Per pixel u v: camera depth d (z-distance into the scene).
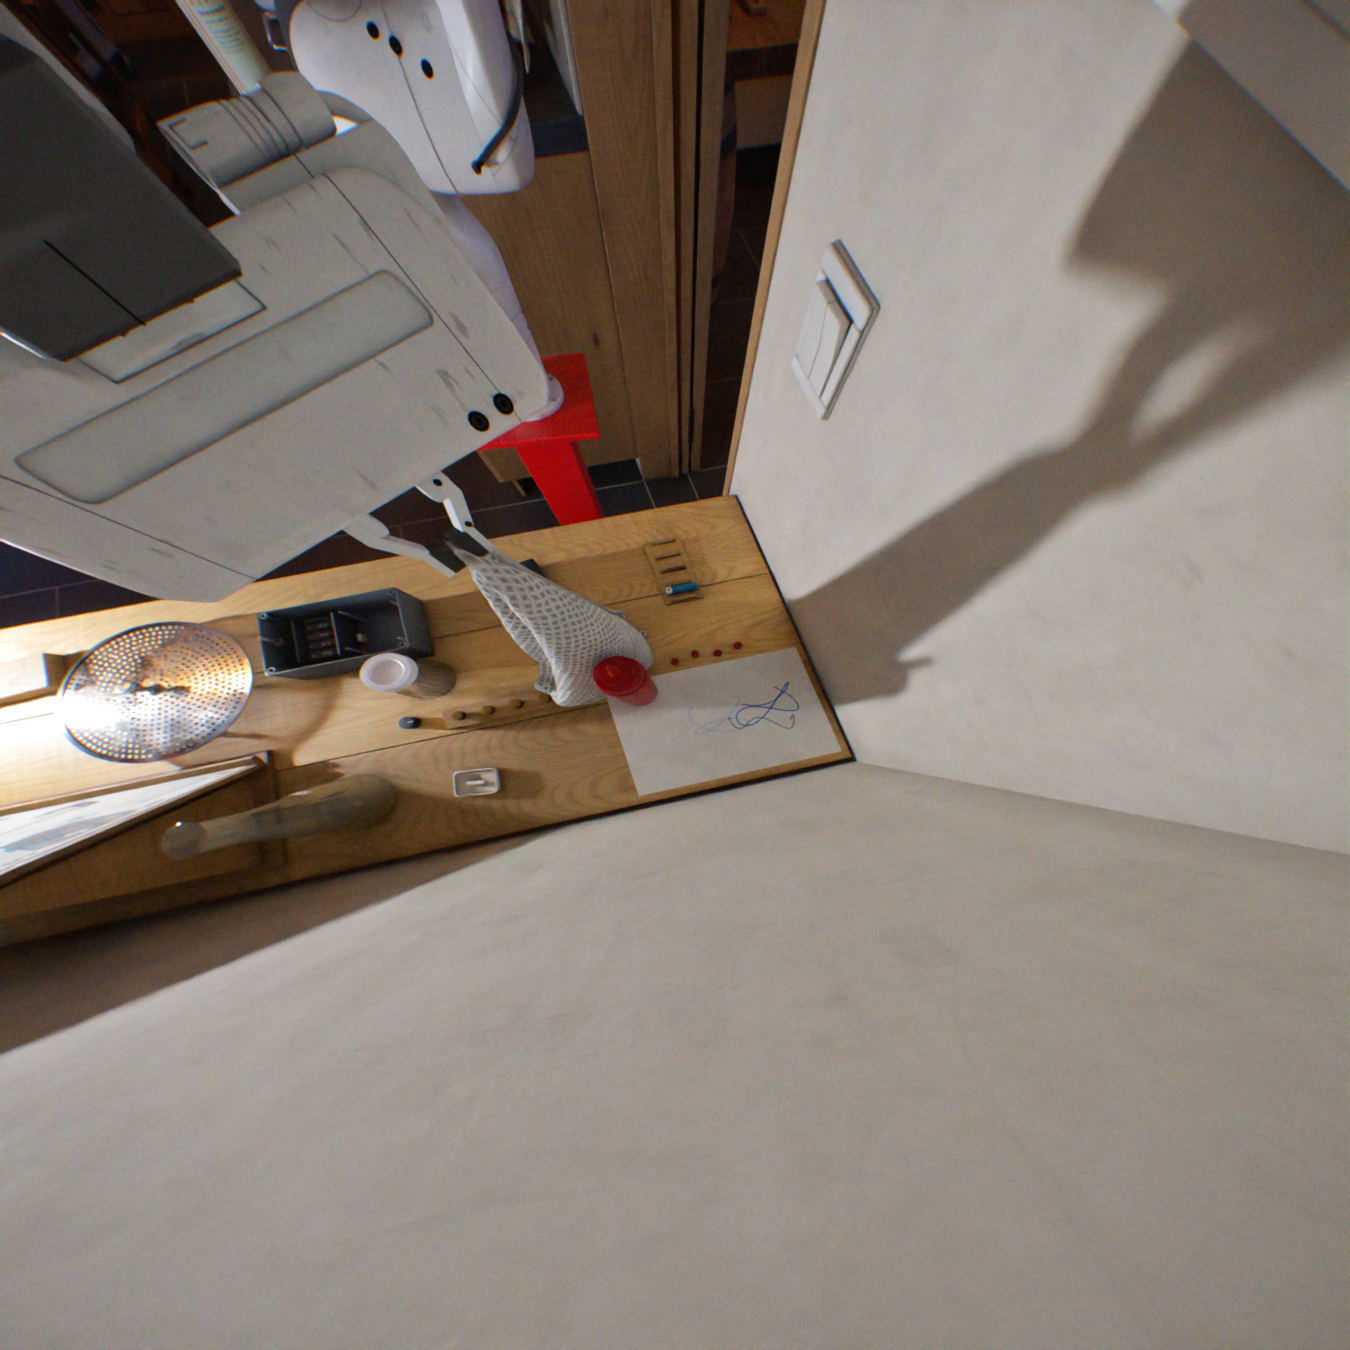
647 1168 0.079
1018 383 0.171
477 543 0.188
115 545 0.118
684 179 0.711
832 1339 0.053
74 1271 0.083
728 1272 0.062
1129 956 0.106
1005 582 0.210
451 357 0.133
